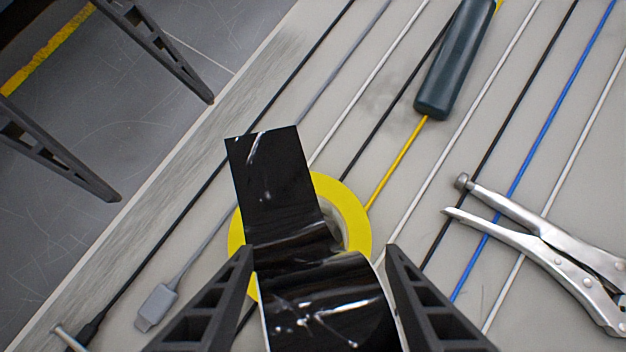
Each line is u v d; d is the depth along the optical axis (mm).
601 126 426
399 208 402
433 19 473
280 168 219
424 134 427
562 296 373
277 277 146
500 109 435
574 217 396
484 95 440
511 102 437
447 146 419
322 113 437
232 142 222
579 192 404
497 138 420
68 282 384
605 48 457
